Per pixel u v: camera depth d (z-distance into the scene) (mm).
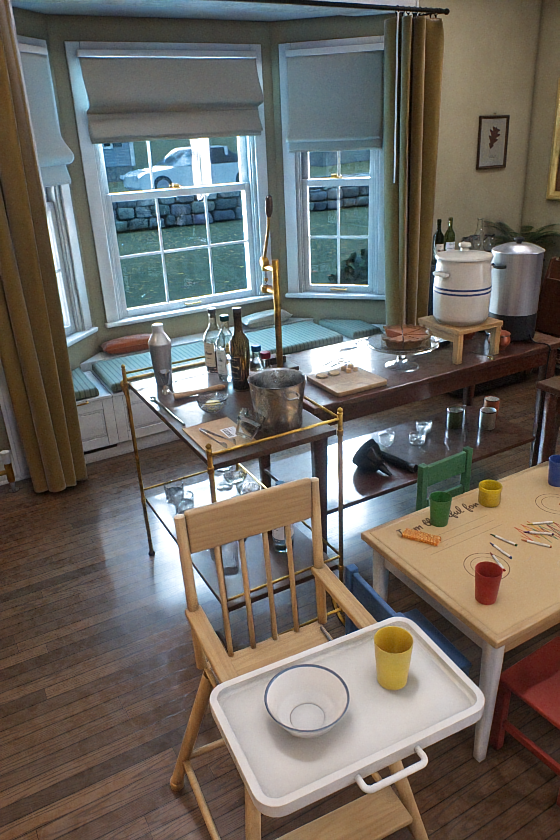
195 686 2211
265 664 1535
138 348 4201
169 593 2672
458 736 1981
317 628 1639
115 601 2639
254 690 1232
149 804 1818
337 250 4571
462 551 1994
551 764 1746
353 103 4084
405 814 1436
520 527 2097
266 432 2083
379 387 2527
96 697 2182
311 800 1023
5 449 3555
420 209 4051
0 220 2854
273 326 4640
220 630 2459
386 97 3759
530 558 1946
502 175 4661
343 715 1169
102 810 1805
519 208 4855
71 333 3990
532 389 4536
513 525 2110
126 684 2231
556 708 1716
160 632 2462
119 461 3791
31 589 2731
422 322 2844
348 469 2964
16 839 1735
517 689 1781
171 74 3815
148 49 3746
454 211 4554
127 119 3793
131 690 2205
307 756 1094
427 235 4096
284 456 3760
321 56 4018
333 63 4016
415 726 1140
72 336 3934
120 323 4199
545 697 1751
